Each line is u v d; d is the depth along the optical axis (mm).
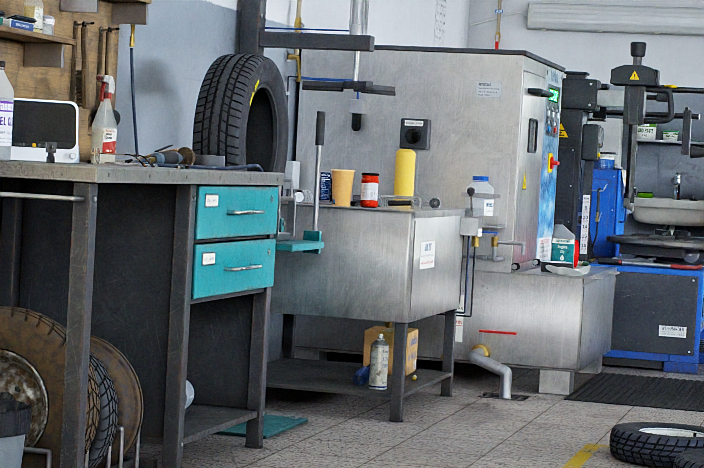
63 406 4415
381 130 7863
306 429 6280
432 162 7807
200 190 5106
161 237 5129
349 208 6590
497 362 7521
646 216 10758
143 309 5148
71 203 5198
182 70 6618
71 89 5618
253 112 6513
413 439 6186
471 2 11404
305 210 6645
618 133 11051
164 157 5533
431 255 6859
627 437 5913
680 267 8843
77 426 4406
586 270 7707
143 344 5150
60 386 4508
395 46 7834
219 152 5987
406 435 6270
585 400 7497
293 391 7301
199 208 5107
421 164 7820
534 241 8243
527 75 7793
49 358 4515
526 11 11315
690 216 10683
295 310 6663
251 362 5800
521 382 8065
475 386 7818
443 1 10680
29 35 4989
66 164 4395
